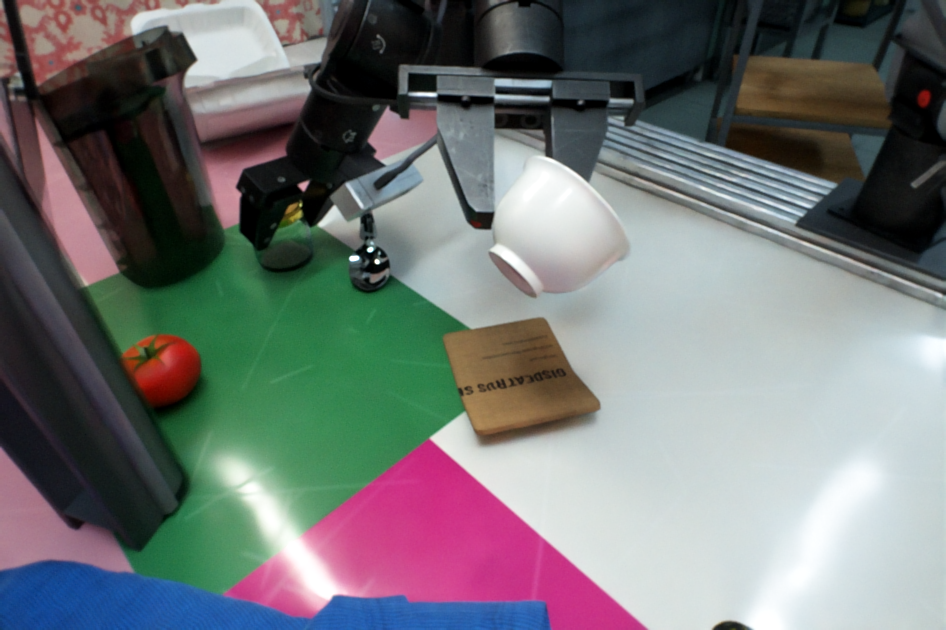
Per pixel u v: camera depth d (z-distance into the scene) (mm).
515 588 344
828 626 325
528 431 431
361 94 452
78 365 295
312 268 593
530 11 354
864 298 540
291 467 411
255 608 323
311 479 403
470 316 531
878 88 1781
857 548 359
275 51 925
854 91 1766
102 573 343
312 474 407
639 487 394
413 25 425
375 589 345
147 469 353
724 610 332
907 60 507
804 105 1691
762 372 472
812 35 3810
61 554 365
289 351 501
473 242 623
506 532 371
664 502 385
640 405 448
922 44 481
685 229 635
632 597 339
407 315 534
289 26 1170
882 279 552
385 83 453
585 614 332
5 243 250
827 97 1734
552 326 519
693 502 385
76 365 295
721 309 532
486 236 632
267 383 473
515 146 802
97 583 338
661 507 382
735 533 368
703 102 2973
